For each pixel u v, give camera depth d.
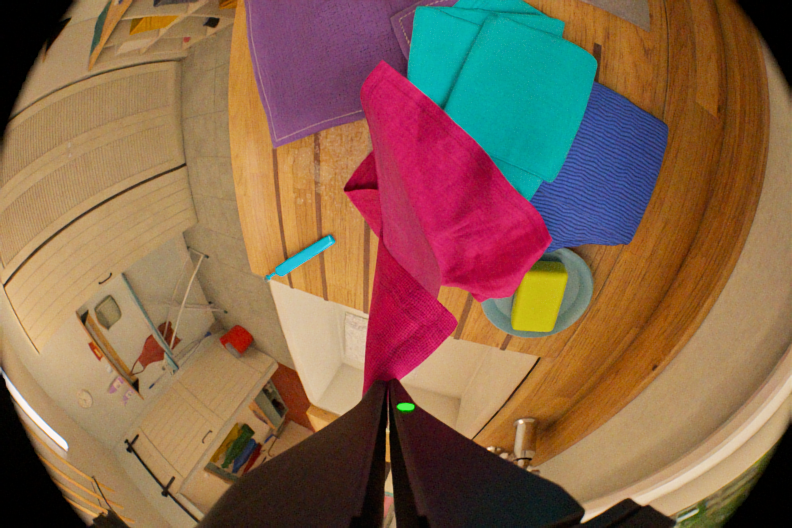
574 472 0.259
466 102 0.176
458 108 0.179
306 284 0.375
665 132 0.132
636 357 0.235
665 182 0.164
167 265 1.969
